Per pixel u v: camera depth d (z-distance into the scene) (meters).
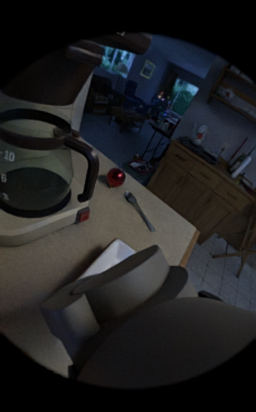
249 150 1.567
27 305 0.190
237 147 1.625
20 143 0.168
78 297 0.050
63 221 0.278
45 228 0.253
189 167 1.613
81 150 0.201
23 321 0.175
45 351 0.162
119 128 3.908
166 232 0.409
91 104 3.703
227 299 1.487
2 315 0.167
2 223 0.211
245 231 1.944
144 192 0.502
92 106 3.770
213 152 1.629
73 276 0.244
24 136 0.164
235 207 1.504
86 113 3.794
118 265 0.088
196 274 1.567
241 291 1.642
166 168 1.760
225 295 1.515
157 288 0.061
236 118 1.515
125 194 0.442
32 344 0.161
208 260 1.788
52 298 0.070
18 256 0.228
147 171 2.059
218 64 1.361
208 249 1.932
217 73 1.417
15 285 0.200
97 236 0.315
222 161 1.754
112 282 0.055
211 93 1.392
